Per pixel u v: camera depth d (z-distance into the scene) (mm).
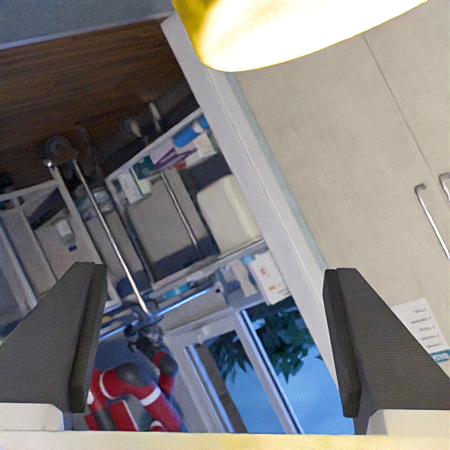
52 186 4002
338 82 2595
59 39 2729
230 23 72
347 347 128
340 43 2543
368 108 2546
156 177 4399
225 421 4739
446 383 118
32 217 4826
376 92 2507
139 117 4324
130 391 3894
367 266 2747
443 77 2333
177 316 4660
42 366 117
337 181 2723
